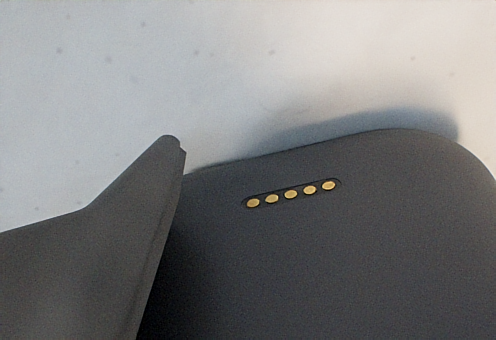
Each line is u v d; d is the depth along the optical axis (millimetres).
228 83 96
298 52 95
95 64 94
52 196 103
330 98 99
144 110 98
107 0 90
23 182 102
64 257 54
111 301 54
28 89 95
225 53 94
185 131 100
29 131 98
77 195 104
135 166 75
